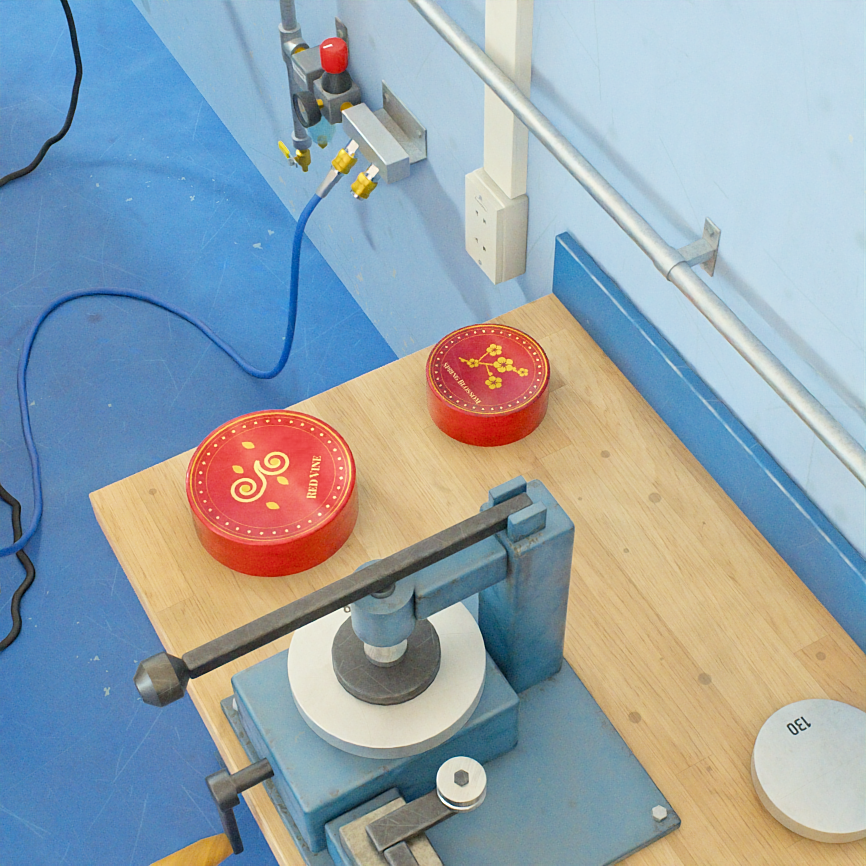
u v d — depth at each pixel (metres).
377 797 1.277
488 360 1.608
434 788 1.331
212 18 2.571
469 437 1.590
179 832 1.920
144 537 1.534
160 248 2.579
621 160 1.508
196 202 2.648
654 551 1.511
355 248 2.383
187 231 2.603
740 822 1.331
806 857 1.310
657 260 1.406
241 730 1.381
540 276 1.796
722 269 1.420
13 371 2.411
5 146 2.751
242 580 1.499
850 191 1.199
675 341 1.561
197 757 1.985
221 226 2.609
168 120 2.787
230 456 1.527
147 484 1.575
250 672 1.320
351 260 2.426
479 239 1.803
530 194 1.729
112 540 1.536
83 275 2.542
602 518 1.537
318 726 1.246
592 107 1.517
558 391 1.643
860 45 1.118
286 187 2.585
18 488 2.266
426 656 1.266
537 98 1.617
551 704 1.391
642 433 1.605
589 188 1.472
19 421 2.347
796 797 1.312
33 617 2.124
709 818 1.334
